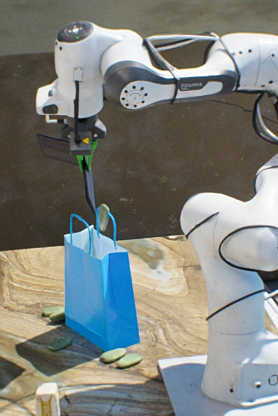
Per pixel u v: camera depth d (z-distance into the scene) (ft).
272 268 6.566
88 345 7.898
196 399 7.070
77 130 6.860
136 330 7.867
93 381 7.410
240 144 14.652
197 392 7.152
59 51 6.801
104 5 13.734
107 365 7.610
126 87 6.645
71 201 14.561
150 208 14.769
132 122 14.315
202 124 14.473
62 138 7.304
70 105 7.022
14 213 14.496
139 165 14.534
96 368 7.576
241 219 6.596
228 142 14.616
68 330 8.133
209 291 6.910
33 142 14.203
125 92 6.654
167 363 7.531
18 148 14.199
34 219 14.568
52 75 13.938
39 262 9.345
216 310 6.891
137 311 8.385
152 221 14.839
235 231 6.552
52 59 13.868
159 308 8.419
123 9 13.788
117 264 7.669
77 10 13.704
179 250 9.468
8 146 14.170
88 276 7.724
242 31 14.122
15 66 13.826
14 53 13.767
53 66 13.900
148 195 14.700
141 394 7.224
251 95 14.439
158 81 6.709
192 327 8.098
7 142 14.149
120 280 7.710
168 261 9.256
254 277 6.935
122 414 7.000
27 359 7.738
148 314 8.329
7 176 14.306
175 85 6.771
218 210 6.753
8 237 14.599
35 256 9.471
